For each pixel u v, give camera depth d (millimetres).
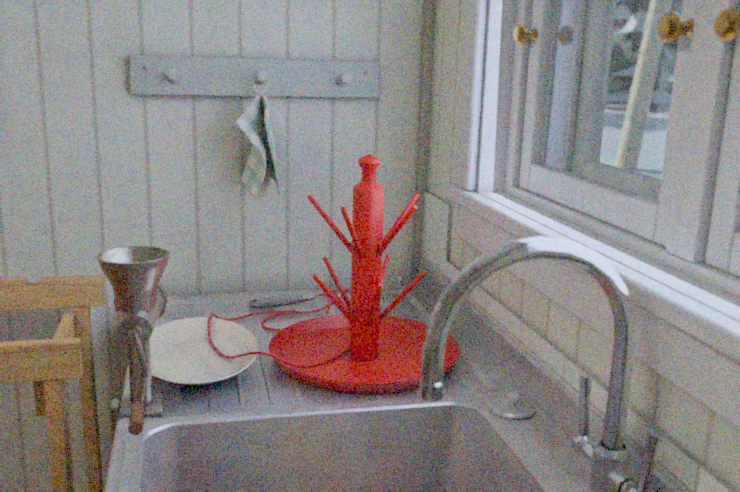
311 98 1626
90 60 1513
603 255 1000
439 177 1647
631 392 945
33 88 1503
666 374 846
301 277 1720
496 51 1367
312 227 1697
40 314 1614
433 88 1668
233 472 1126
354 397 1203
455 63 1527
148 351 1107
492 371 1301
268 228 1676
